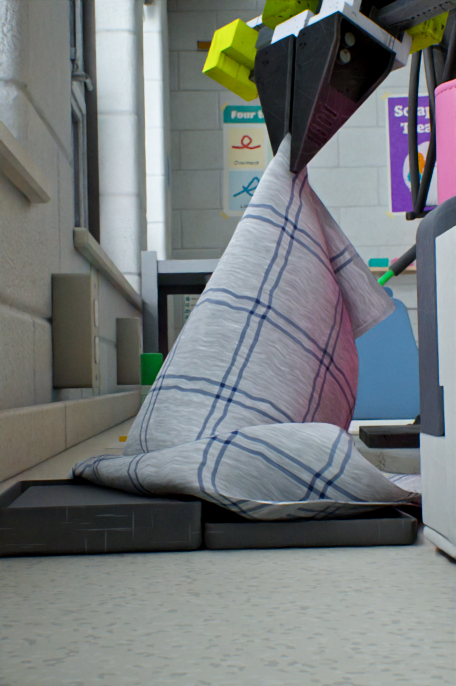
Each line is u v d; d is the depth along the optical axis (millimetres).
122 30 2910
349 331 503
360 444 770
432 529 375
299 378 472
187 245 5899
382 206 5930
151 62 4924
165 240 4908
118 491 452
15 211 975
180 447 405
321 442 410
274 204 483
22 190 992
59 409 932
